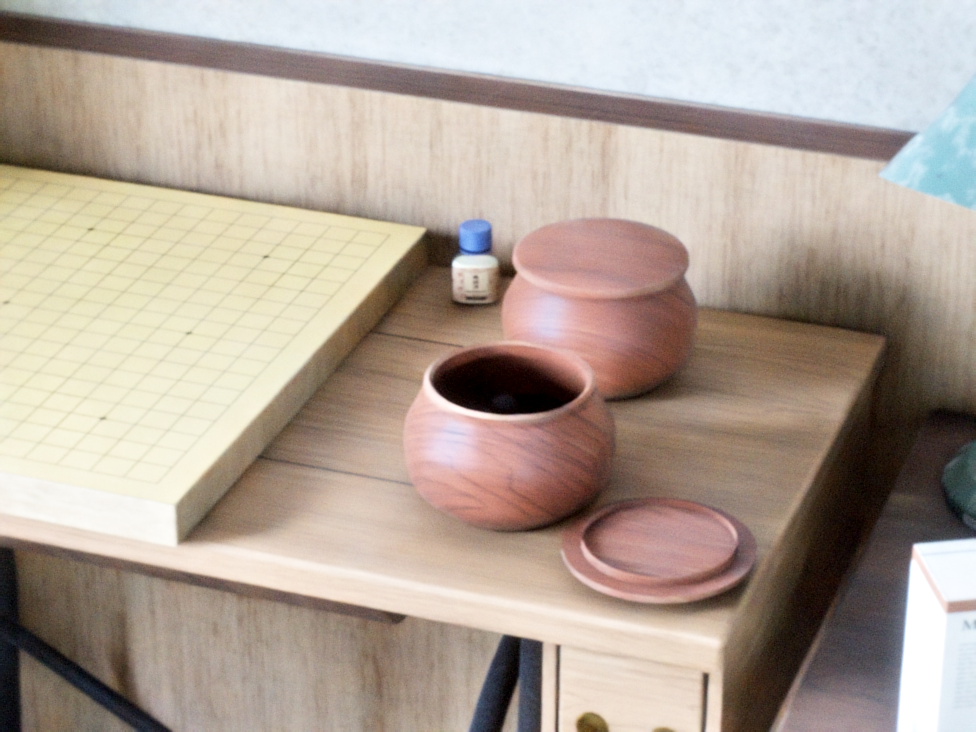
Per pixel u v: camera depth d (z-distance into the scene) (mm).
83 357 1901
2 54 2172
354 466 1833
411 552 1739
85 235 2072
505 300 1919
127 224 2089
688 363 1960
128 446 1793
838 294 2020
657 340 1875
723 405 1906
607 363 1870
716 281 2049
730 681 1707
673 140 2012
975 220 1960
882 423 2053
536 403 1803
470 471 1719
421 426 1745
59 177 2164
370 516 1777
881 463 2067
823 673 1729
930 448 1978
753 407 1904
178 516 1736
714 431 1874
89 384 1867
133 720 2285
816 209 1997
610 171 2039
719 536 1724
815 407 1904
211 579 1896
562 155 2047
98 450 1788
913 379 2029
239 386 1865
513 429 1714
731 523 1742
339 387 1928
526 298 1891
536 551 1740
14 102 2187
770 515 1778
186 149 2153
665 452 1849
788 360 1964
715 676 1685
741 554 1710
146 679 2395
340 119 2096
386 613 1873
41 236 2070
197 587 2333
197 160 2154
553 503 1731
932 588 1581
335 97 2089
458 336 1996
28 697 2449
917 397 2034
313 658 2323
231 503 1791
